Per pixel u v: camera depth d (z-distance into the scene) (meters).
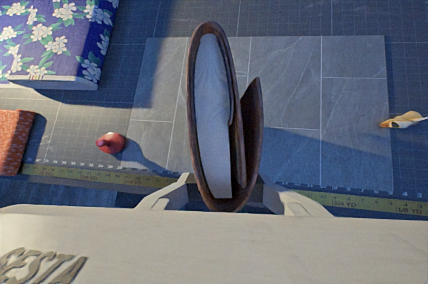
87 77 0.310
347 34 0.309
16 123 0.326
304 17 0.325
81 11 0.322
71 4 0.328
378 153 0.265
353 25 0.311
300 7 0.330
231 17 0.343
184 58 0.335
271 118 0.294
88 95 0.347
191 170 0.293
